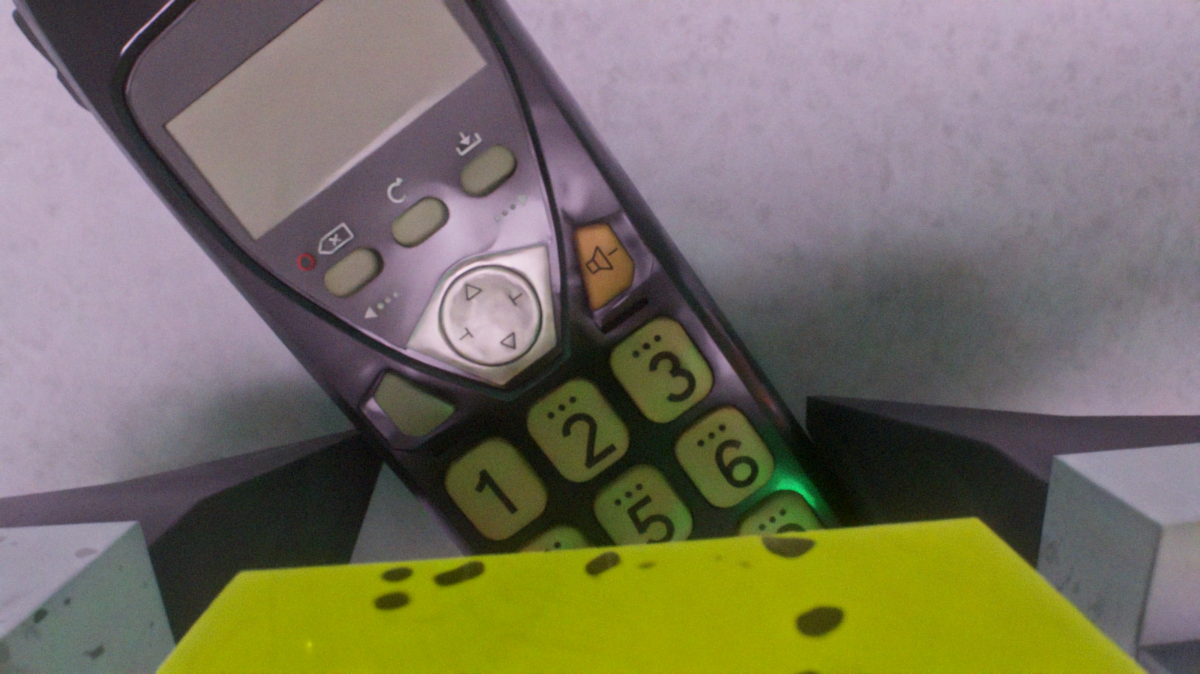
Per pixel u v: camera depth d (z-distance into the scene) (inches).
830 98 4.56
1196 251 4.87
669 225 4.63
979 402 4.95
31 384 4.55
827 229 4.69
